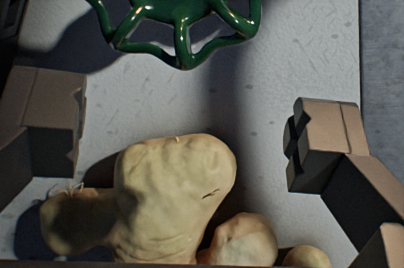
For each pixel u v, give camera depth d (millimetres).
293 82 235
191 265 85
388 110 237
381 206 113
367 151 121
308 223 251
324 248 255
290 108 238
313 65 233
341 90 236
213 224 251
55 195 232
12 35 220
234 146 242
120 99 236
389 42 230
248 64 233
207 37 230
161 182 211
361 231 121
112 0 225
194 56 148
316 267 235
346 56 232
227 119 239
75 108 109
